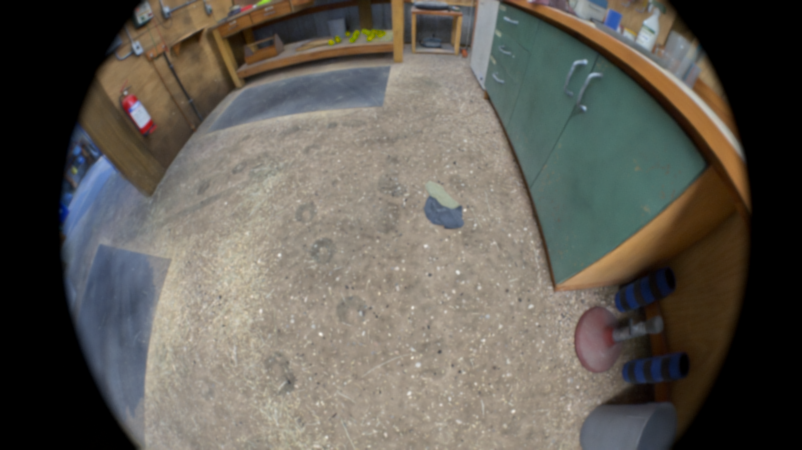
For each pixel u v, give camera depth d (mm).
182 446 424
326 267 924
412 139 1327
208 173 1282
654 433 284
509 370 698
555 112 693
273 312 819
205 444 471
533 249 945
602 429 420
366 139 1338
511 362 713
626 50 278
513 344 748
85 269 824
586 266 578
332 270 917
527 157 965
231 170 1272
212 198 1153
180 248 970
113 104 637
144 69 816
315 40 1987
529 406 617
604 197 493
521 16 754
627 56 283
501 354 732
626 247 452
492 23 1180
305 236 1001
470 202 1079
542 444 525
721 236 302
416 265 925
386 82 1759
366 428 608
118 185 1419
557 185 736
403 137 1339
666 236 393
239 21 1364
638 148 349
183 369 638
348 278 899
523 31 781
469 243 969
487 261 925
